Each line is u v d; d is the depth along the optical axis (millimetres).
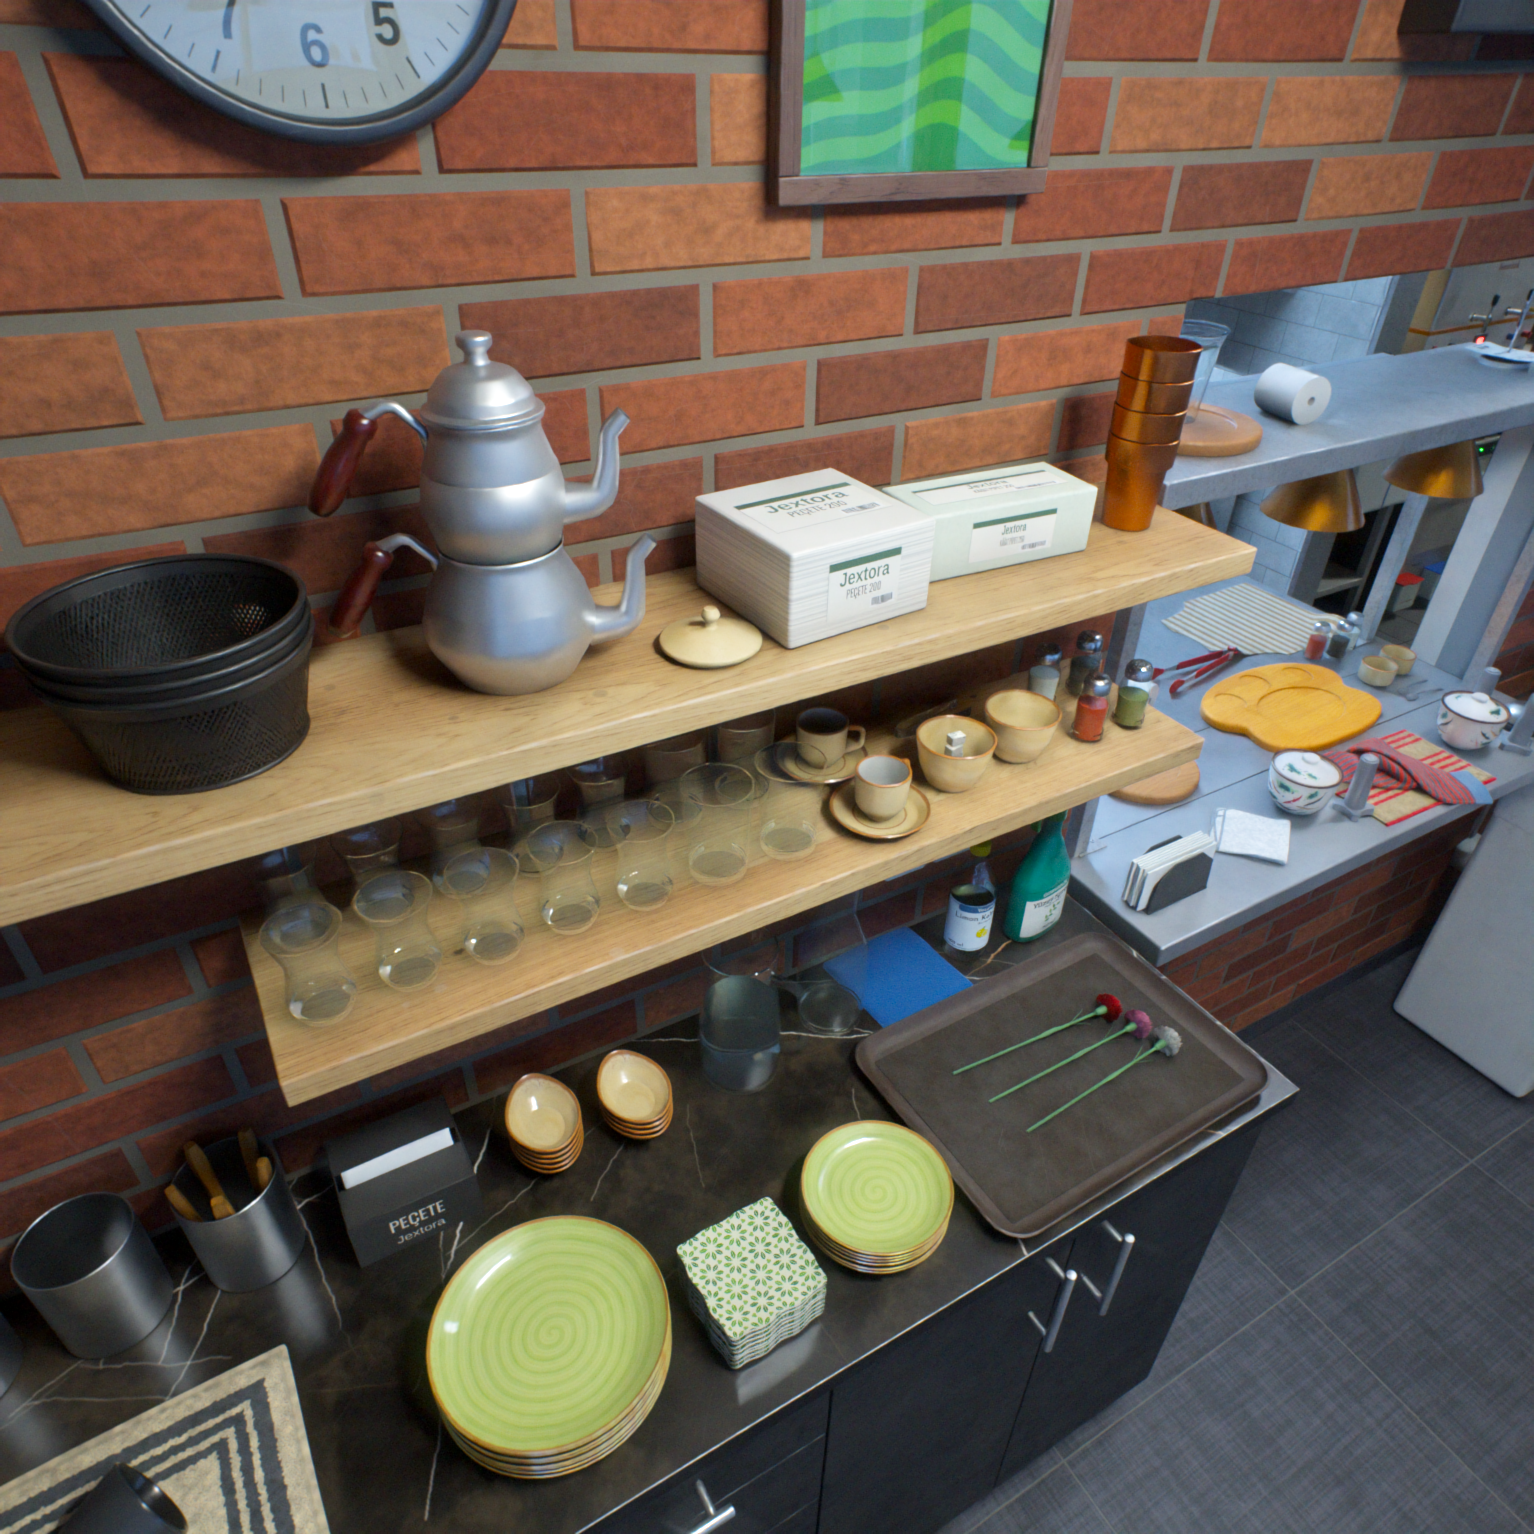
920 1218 1154
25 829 698
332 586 893
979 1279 1143
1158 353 1059
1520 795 2261
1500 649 2178
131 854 682
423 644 920
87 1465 974
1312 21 1116
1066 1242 1208
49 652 737
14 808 716
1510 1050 2440
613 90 810
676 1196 1215
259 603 816
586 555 1003
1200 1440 1856
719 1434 1009
